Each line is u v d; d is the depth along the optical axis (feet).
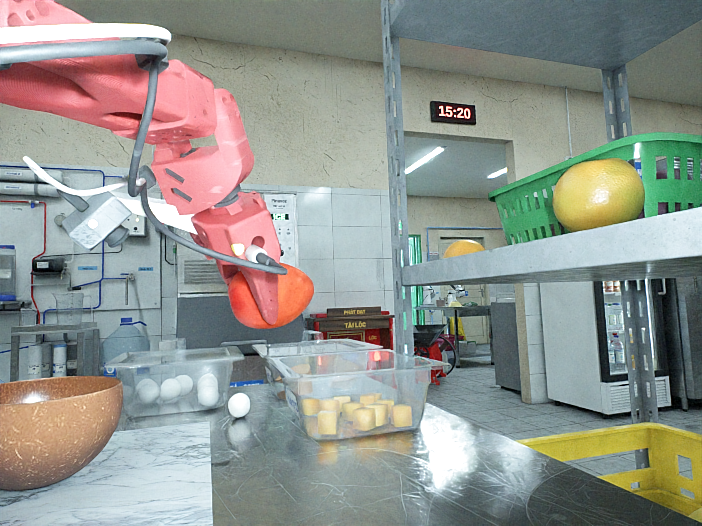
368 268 11.415
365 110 11.815
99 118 0.750
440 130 12.457
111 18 9.856
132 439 1.463
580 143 13.954
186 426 1.598
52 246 9.295
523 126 13.343
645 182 1.548
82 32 0.390
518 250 1.431
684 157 1.557
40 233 9.251
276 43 11.034
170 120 0.791
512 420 11.026
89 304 9.403
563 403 12.535
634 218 1.288
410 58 11.950
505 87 13.274
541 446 2.362
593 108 14.251
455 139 12.932
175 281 9.993
